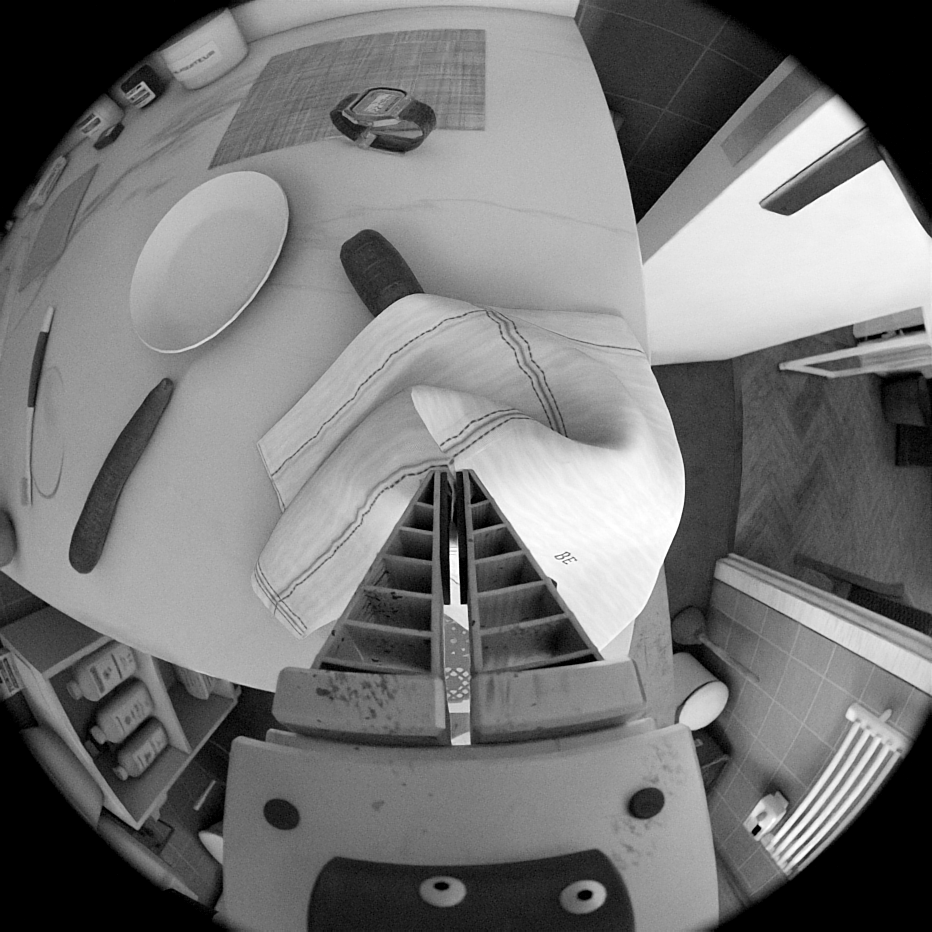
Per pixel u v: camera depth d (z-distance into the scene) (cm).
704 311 48.6
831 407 111.2
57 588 18.6
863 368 86.4
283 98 17.0
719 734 87.6
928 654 22.5
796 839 30.4
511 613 8.9
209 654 19.4
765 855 36.7
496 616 8.8
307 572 16.7
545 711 5.7
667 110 30.4
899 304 30.7
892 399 103.2
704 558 111.8
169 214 15.7
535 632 7.8
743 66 15.7
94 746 42.1
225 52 13.2
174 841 54.8
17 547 18.1
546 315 18.6
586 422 15.4
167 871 25.3
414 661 8.3
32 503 18.1
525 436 14.1
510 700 5.9
